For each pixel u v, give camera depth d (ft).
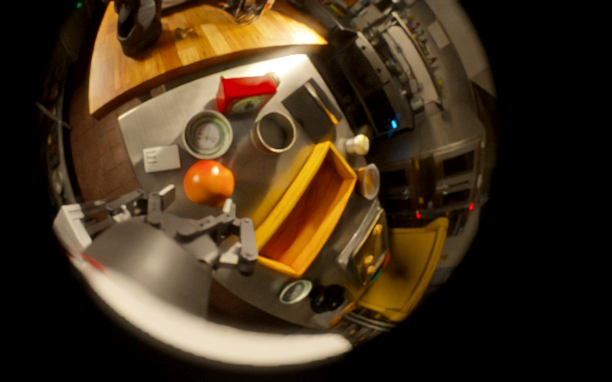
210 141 0.901
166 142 0.804
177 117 0.872
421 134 3.281
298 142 1.203
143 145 0.729
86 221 1.244
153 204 0.323
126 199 0.287
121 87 0.687
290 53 2.027
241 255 0.263
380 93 4.243
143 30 0.592
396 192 3.623
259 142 0.964
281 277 0.809
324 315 0.721
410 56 3.601
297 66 1.469
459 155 1.373
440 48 2.082
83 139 1.913
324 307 0.553
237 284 0.675
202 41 1.057
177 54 0.936
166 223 0.287
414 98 4.168
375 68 3.902
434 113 3.551
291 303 0.722
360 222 1.294
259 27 1.389
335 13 3.956
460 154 1.338
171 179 0.760
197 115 0.870
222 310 2.066
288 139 1.096
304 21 1.883
